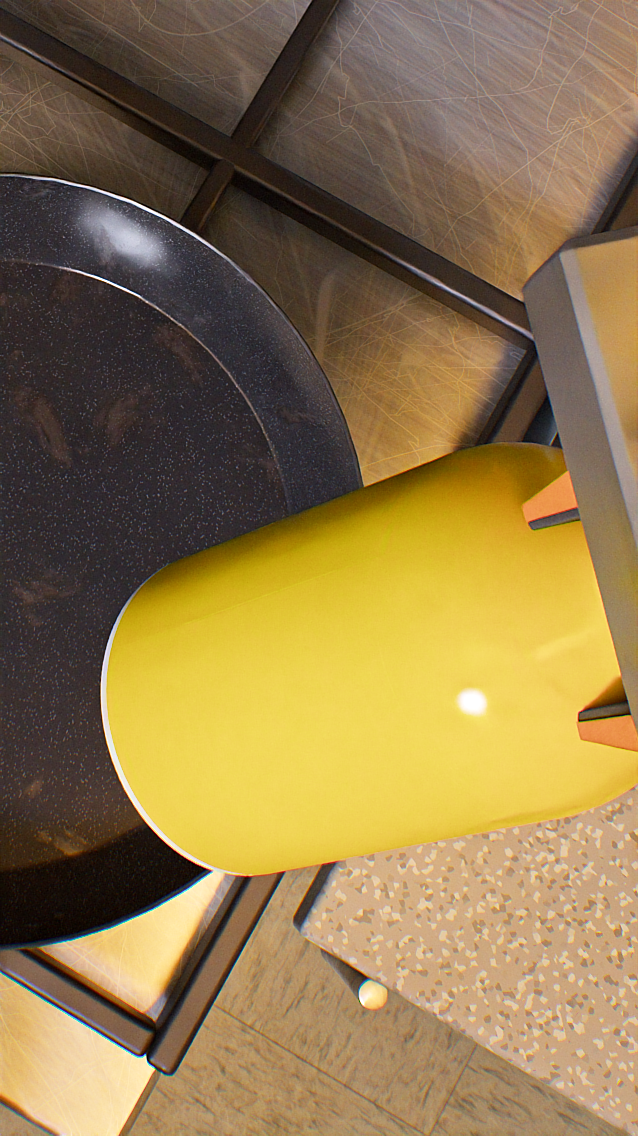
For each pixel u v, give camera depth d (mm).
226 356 793
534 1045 759
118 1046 788
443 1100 1610
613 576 266
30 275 804
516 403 799
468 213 858
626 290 259
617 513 259
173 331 799
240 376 792
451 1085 1613
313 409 762
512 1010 761
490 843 774
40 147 863
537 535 422
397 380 843
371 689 433
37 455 789
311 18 833
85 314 800
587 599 414
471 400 842
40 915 727
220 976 754
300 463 776
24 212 783
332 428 755
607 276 259
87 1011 751
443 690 420
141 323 800
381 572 434
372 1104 1610
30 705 769
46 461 788
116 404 793
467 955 765
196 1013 751
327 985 1628
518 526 424
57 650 774
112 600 778
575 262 260
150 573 780
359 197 860
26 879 750
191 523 784
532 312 279
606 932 767
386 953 765
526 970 764
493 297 808
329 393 749
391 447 837
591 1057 758
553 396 277
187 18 876
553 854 773
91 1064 787
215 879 801
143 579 779
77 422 792
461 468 442
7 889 744
